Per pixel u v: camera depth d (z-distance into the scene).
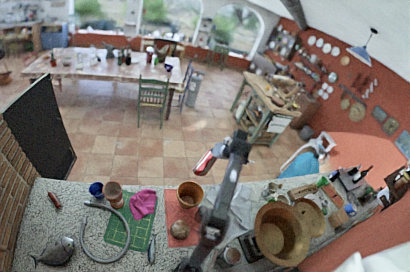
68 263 0.454
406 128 1.677
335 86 3.090
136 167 1.935
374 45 1.513
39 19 2.829
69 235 0.545
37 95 0.721
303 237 0.586
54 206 0.601
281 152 3.038
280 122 2.464
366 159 2.372
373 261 0.227
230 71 5.501
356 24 1.296
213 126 2.989
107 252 0.570
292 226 0.648
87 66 1.921
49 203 0.597
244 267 0.699
